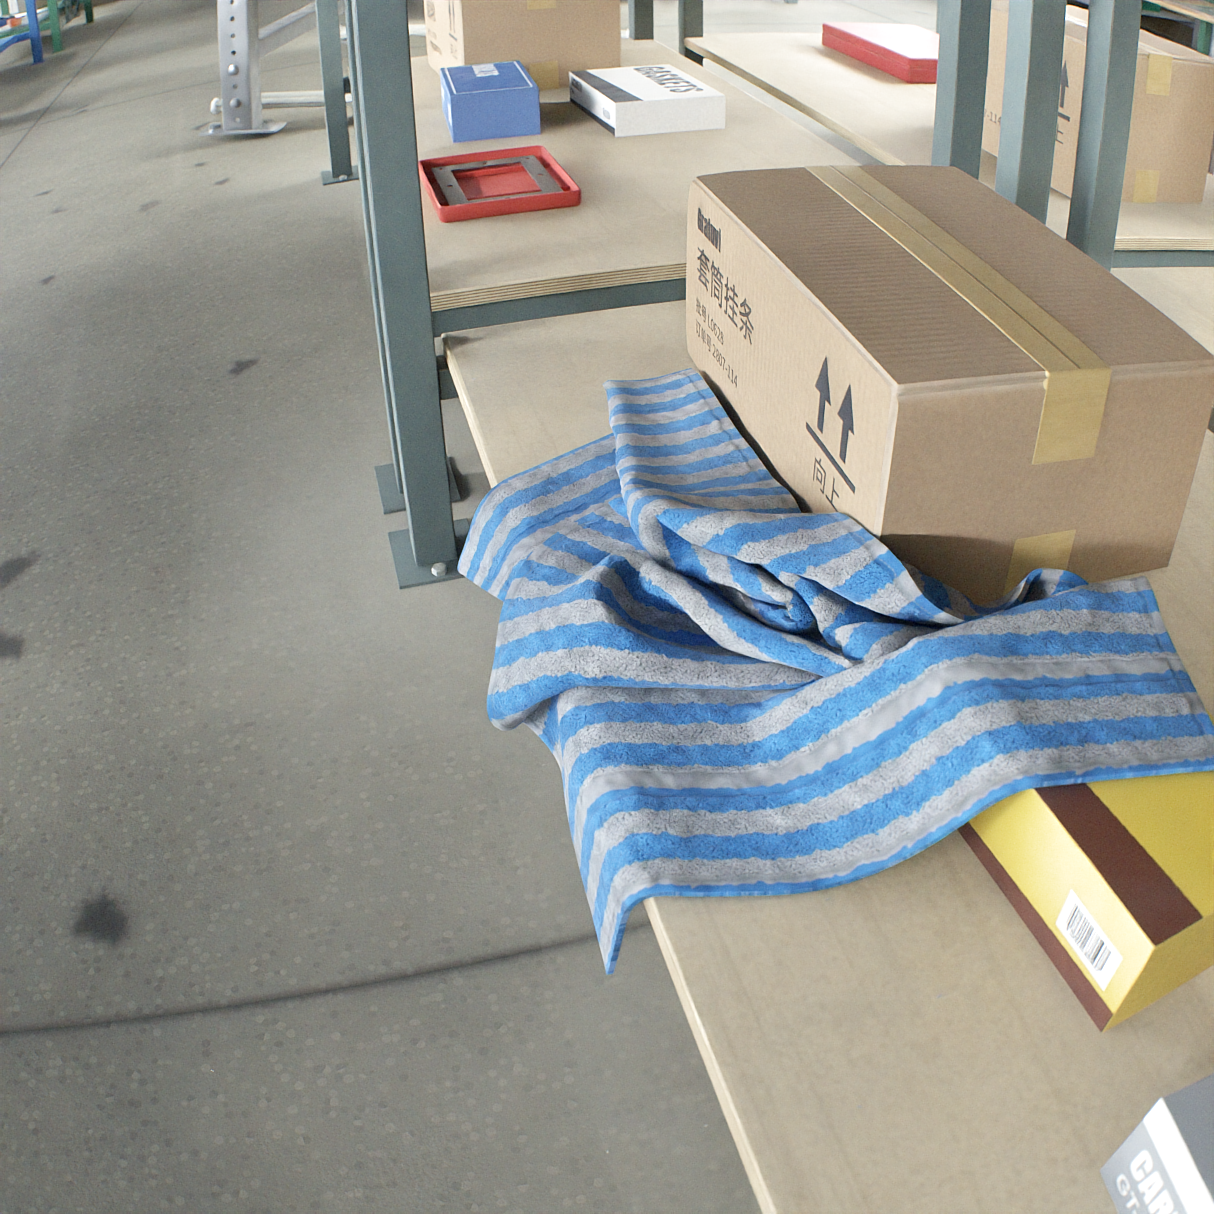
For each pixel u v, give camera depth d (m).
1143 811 0.457
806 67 1.831
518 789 0.865
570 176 1.317
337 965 0.740
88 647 1.000
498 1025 0.705
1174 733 0.487
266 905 0.779
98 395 1.393
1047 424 0.601
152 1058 0.673
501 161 1.340
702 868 0.529
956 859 0.531
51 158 2.468
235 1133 0.633
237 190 2.037
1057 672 0.523
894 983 0.478
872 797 0.531
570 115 1.550
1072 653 0.533
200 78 3.022
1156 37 1.303
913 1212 0.389
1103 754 0.480
